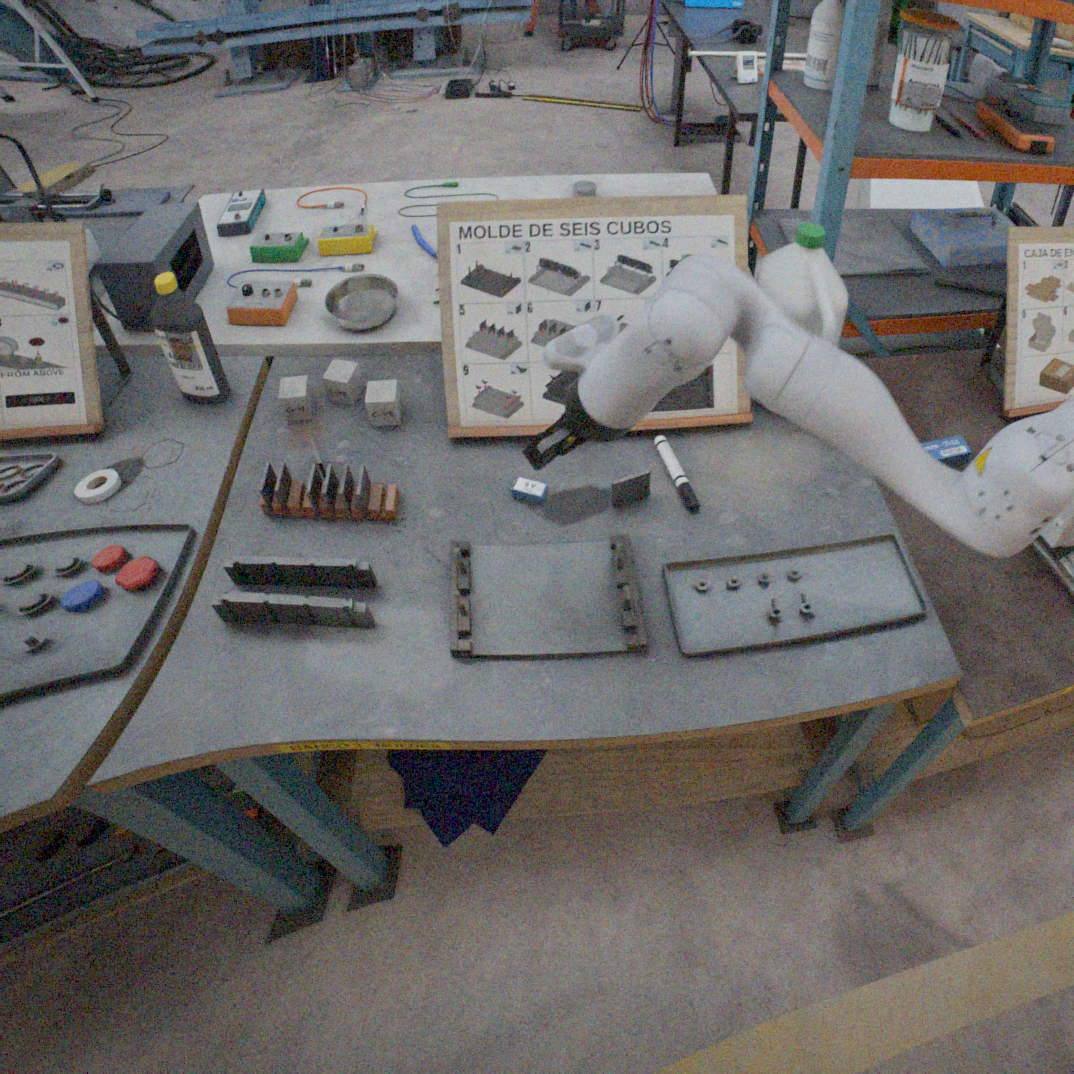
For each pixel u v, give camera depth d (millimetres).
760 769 1219
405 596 809
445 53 5267
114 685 635
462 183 1757
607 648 789
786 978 1039
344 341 1218
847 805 1320
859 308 1454
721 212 1123
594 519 967
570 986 1008
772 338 591
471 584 836
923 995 1042
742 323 630
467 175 3653
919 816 1295
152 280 1083
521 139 4075
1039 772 1377
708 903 1122
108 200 1470
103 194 1454
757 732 1295
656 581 893
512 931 1054
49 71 4579
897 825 1277
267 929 1040
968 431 1268
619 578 866
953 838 1250
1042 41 1657
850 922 1111
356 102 4442
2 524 774
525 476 1015
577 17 5713
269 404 1041
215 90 4623
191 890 1074
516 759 1169
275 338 1193
